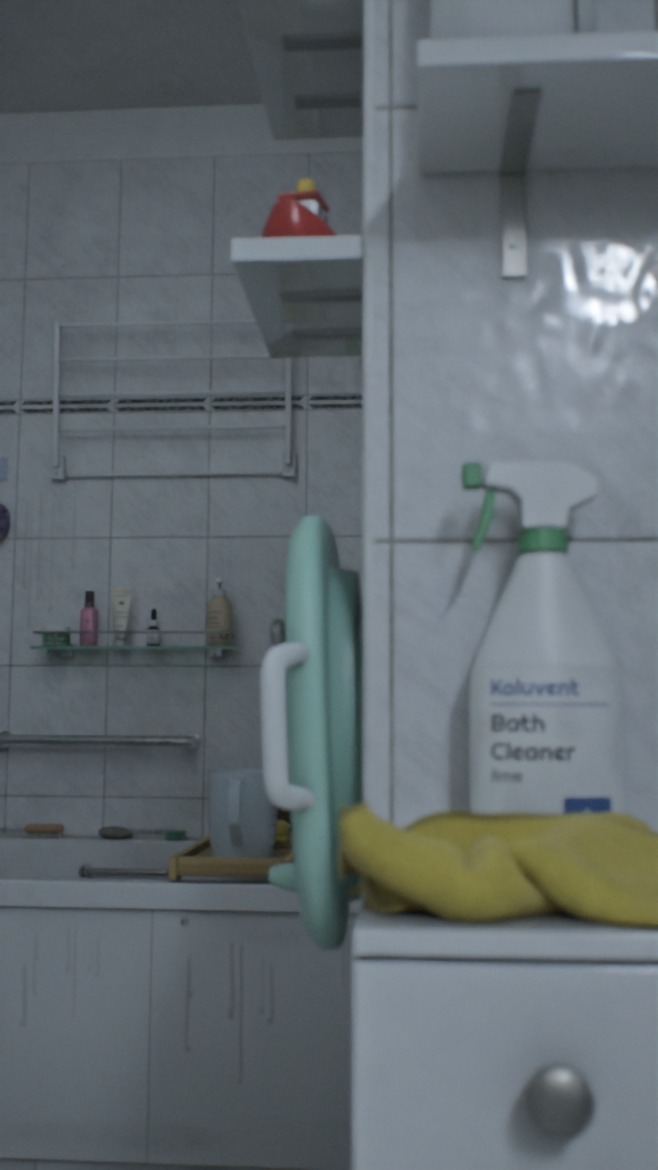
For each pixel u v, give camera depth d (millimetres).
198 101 2966
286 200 852
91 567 2861
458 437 801
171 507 2864
